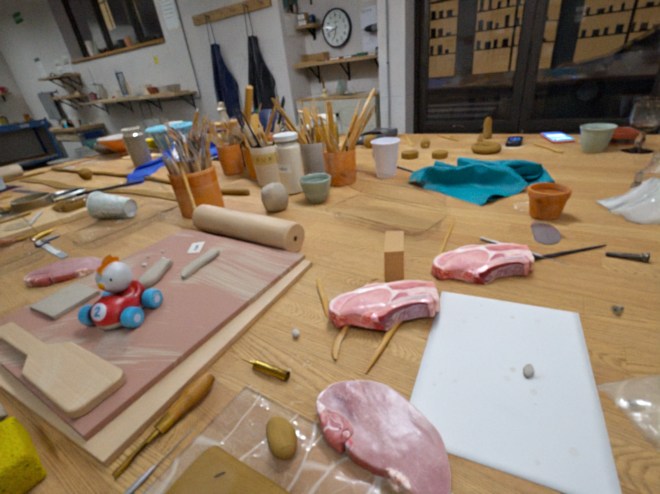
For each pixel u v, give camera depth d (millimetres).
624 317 436
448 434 326
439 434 312
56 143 6299
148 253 710
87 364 415
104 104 4795
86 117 5252
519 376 374
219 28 3153
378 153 1017
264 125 2312
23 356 462
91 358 424
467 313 473
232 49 3182
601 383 357
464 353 411
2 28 5407
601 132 1013
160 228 884
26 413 402
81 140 4873
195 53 3452
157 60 3801
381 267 603
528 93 2261
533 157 1086
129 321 475
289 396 384
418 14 2390
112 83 4469
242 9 2909
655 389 331
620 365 374
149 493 308
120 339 472
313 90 3265
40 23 4746
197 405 386
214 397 394
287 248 658
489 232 675
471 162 1002
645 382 352
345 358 425
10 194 1354
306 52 3126
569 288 498
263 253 655
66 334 495
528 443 310
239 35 3070
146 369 416
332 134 988
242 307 514
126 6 3933
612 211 687
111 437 350
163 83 3925
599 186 821
